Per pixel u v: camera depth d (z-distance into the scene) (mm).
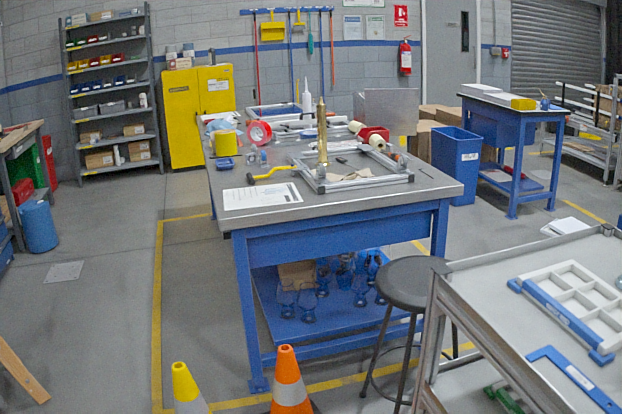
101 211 3903
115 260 3019
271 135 2374
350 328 1942
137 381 1906
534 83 6171
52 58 4298
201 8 4594
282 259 1726
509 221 3343
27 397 1717
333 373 1961
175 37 4643
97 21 3997
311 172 1823
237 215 1527
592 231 1128
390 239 1826
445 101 5783
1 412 1590
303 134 2414
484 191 3961
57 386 1820
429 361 1061
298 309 2069
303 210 1572
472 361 1163
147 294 2610
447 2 5252
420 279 1443
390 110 3211
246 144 2419
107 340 2183
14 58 4136
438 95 5722
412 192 1666
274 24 4802
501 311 854
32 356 2006
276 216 1553
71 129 4338
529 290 884
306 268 2177
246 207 1588
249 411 1754
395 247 3055
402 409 1722
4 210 3171
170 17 4537
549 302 819
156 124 4600
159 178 4705
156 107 4834
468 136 3668
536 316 823
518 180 3263
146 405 1764
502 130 3473
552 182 3411
